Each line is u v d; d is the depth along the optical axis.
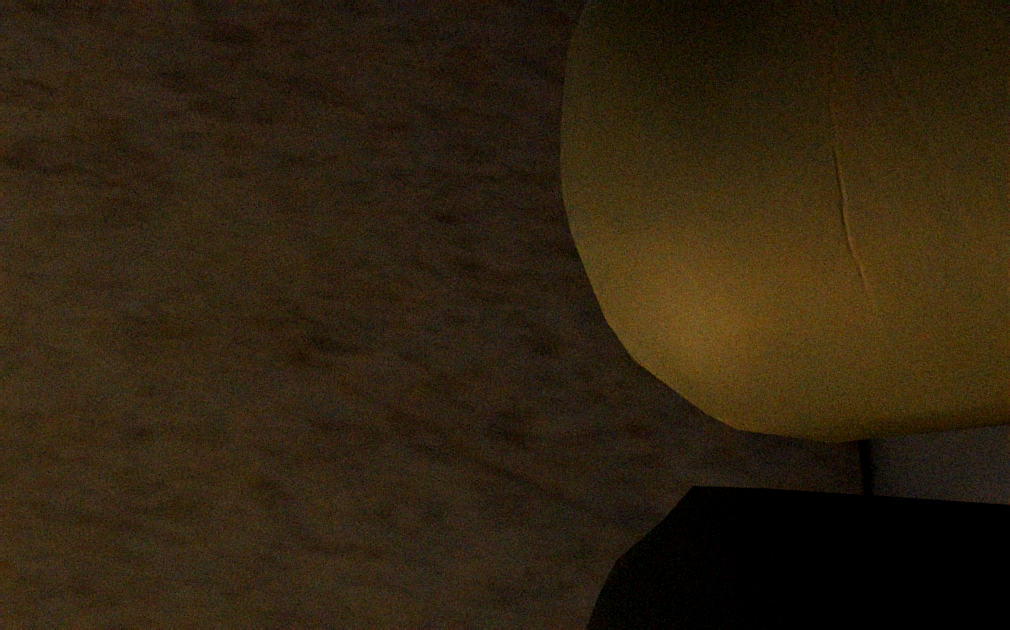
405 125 0.388
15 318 0.341
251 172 0.372
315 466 0.341
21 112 0.365
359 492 0.341
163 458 0.334
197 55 0.384
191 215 0.363
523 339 0.367
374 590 0.331
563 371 0.366
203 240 0.360
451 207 0.380
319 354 0.354
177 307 0.351
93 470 0.329
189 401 0.341
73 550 0.321
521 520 0.346
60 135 0.365
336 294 0.362
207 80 0.381
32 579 0.316
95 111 0.370
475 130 0.392
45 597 0.315
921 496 0.342
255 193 0.369
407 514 0.341
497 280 0.373
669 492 0.357
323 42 0.394
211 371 0.346
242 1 0.394
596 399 0.364
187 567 0.324
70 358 0.340
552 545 0.345
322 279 0.363
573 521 0.349
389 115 0.388
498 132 0.393
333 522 0.336
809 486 0.366
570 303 0.375
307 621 0.325
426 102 0.393
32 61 0.372
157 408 0.339
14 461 0.327
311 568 0.330
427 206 0.378
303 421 0.345
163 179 0.365
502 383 0.361
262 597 0.325
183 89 0.378
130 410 0.337
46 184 0.358
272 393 0.347
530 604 0.338
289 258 0.363
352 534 0.336
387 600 0.331
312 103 0.385
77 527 0.323
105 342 0.343
